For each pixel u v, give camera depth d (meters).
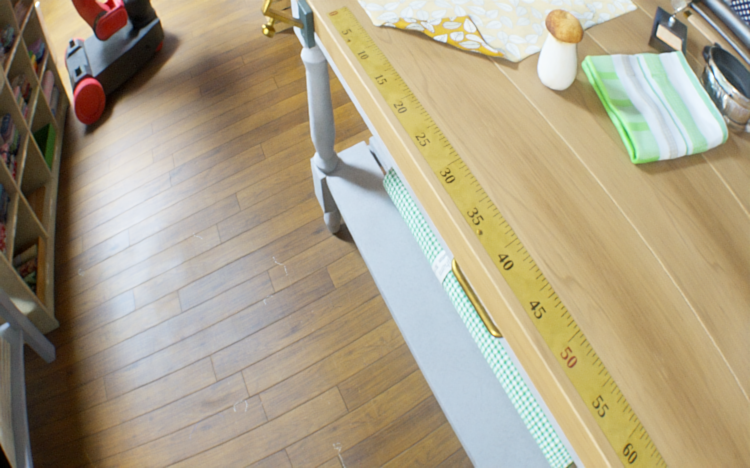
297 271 1.351
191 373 1.105
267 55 2.046
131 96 1.869
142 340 1.144
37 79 1.398
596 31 0.623
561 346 0.322
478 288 0.392
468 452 0.789
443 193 0.422
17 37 1.209
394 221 1.150
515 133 0.474
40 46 1.515
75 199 1.461
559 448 0.707
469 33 0.588
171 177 1.565
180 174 1.576
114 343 1.117
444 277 0.985
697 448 0.242
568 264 0.371
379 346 1.208
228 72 1.967
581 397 0.293
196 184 1.549
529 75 0.540
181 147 1.665
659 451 0.251
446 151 0.455
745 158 0.460
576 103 0.510
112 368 1.062
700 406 0.266
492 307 0.376
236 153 1.652
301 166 1.620
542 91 0.521
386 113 0.488
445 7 0.632
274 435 1.023
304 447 1.010
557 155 0.455
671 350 0.307
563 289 0.356
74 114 1.792
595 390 0.295
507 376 0.826
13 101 1.119
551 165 0.446
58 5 2.638
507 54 0.563
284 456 0.989
